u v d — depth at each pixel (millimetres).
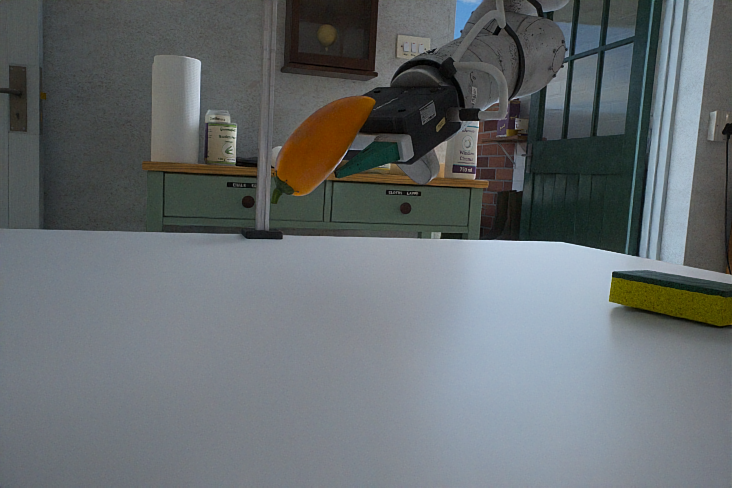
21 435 260
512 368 388
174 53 1943
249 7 1992
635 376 387
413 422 294
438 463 253
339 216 1729
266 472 238
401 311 534
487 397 333
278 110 2054
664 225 2703
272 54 1023
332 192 1718
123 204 1949
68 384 320
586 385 363
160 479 229
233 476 233
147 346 392
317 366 370
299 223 1701
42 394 305
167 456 247
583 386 361
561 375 380
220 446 258
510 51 586
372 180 1733
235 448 257
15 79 1719
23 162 1747
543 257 991
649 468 261
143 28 1910
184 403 302
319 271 726
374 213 1758
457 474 245
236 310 504
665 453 277
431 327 482
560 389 353
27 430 265
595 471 255
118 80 1906
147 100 1935
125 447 253
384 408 309
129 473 232
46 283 572
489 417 305
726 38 2536
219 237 1020
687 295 553
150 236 981
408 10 2143
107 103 1904
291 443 264
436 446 269
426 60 527
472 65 502
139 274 643
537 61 613
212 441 262
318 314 505
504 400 330
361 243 1048
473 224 1850
